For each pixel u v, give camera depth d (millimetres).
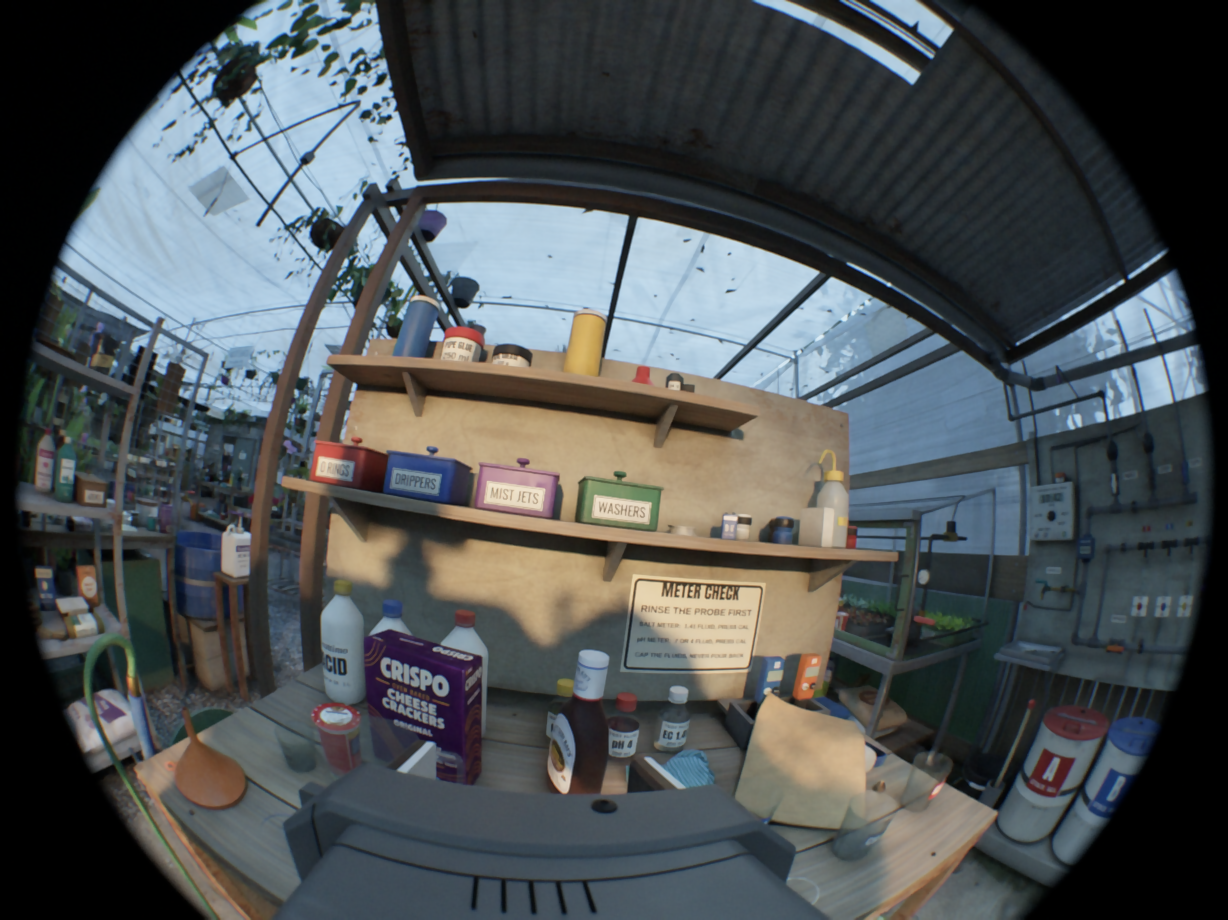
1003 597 1088
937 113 342
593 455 719
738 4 270
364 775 50
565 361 660
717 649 708
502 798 59
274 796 186
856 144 609
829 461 788
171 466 2839
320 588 714
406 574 647
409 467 542
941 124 367
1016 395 1135
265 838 114
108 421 359
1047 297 673
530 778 423
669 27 389
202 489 6225
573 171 879
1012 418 1062
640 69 543
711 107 643
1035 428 971
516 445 702
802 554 567
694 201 957
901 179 656
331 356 543
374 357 555
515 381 609
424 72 475
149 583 664
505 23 364
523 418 709
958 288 975
